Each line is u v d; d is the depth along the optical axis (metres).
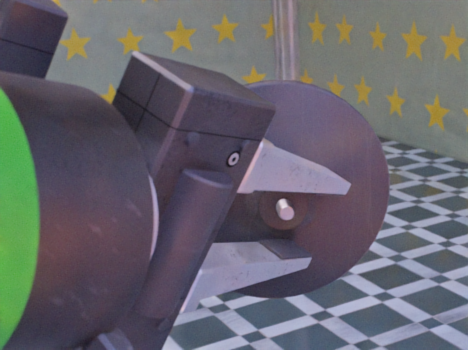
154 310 0.319
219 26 1.536
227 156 0.317
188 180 0.299
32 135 0.221
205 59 1.542
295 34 1.591
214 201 0.306
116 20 1.420
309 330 0.723
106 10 1.404
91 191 0.235
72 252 0.229
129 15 1.430
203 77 0.305
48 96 0.240
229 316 0.754
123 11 1.421
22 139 0.214
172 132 0.282
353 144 0.449
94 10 1.392
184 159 0.296
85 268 0.236
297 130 0.436
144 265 0.259
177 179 0.299
